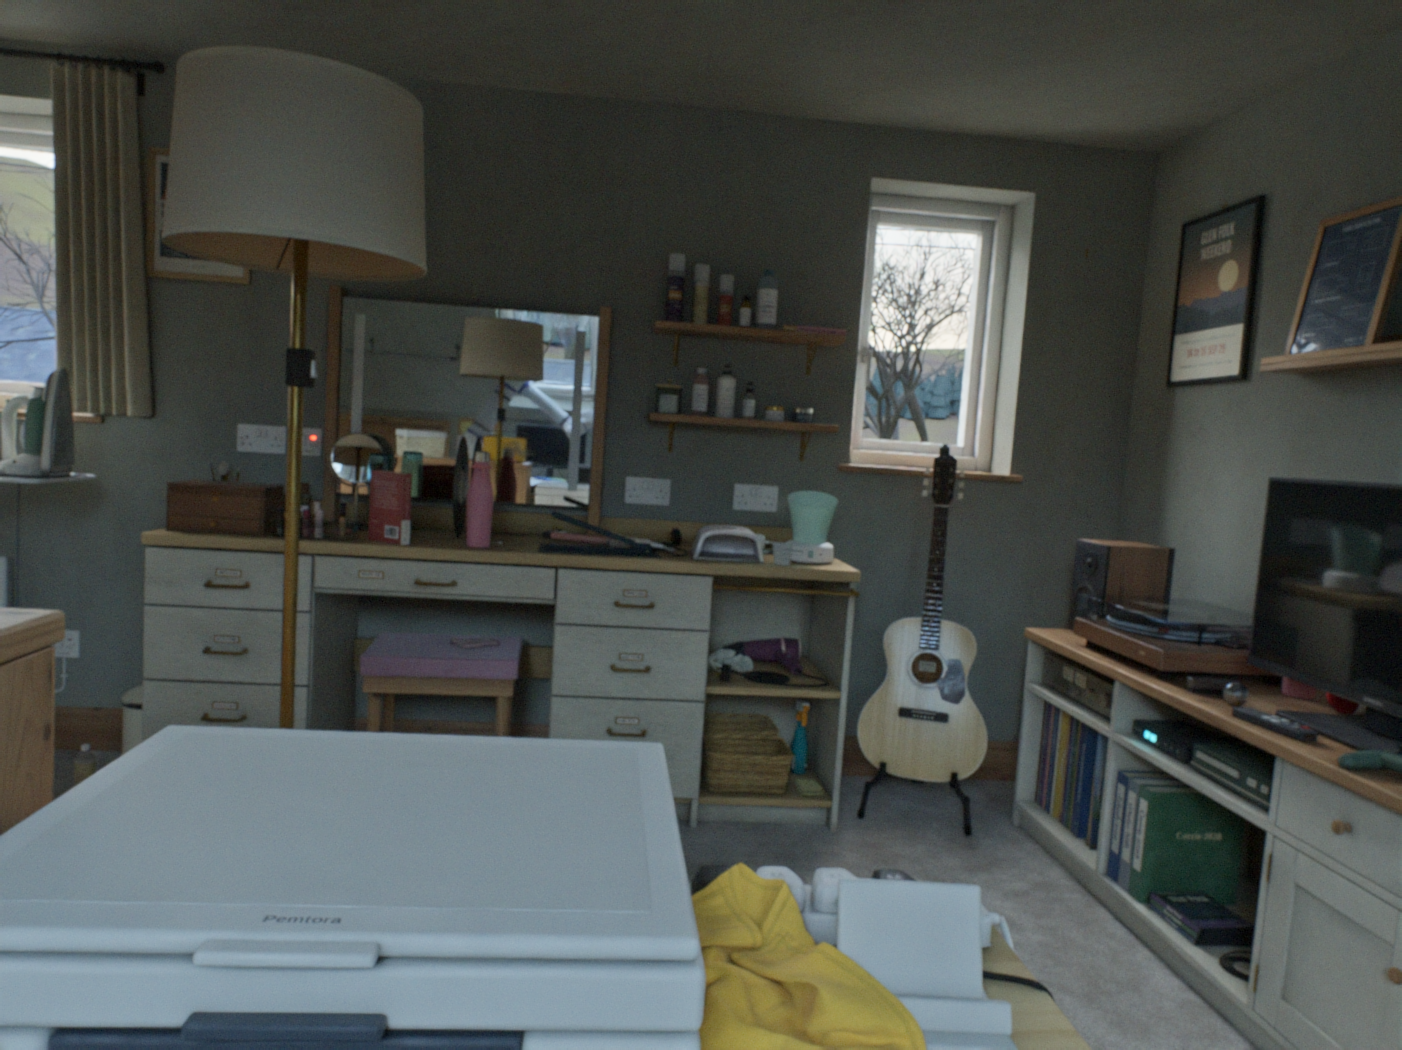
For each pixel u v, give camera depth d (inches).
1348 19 86.02
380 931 20.23
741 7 91.48
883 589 126.93
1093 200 124.80
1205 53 94.80
